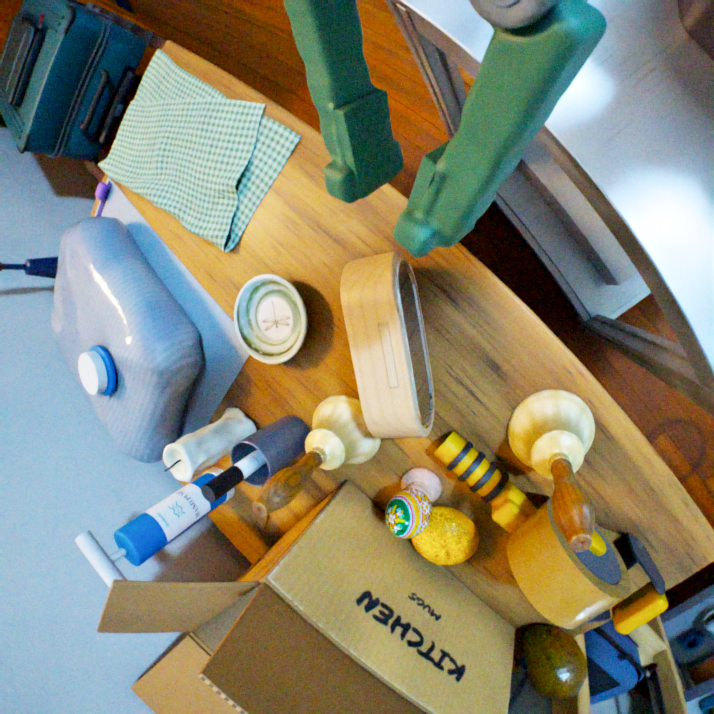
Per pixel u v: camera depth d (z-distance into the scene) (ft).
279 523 1.534
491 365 1.023
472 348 1.033
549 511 0.818
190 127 1.209
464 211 0.332
